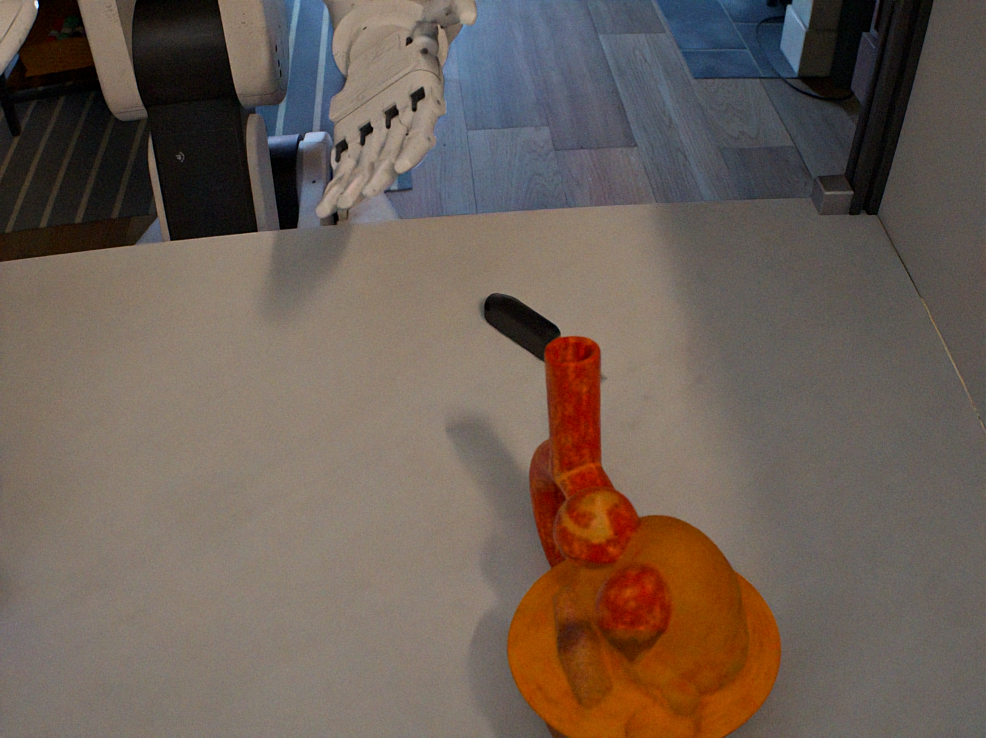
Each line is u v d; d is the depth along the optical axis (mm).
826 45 2401
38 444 715
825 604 621
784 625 612
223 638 612
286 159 1485
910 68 754
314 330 787
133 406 739
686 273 824
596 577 518
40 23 2413
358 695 588
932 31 718
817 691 581
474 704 583
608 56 2531
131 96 1035
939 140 737
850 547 648
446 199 2140
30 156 2313
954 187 724
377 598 632
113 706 578
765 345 770
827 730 563
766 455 701
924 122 759
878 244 850
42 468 701
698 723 477
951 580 627
